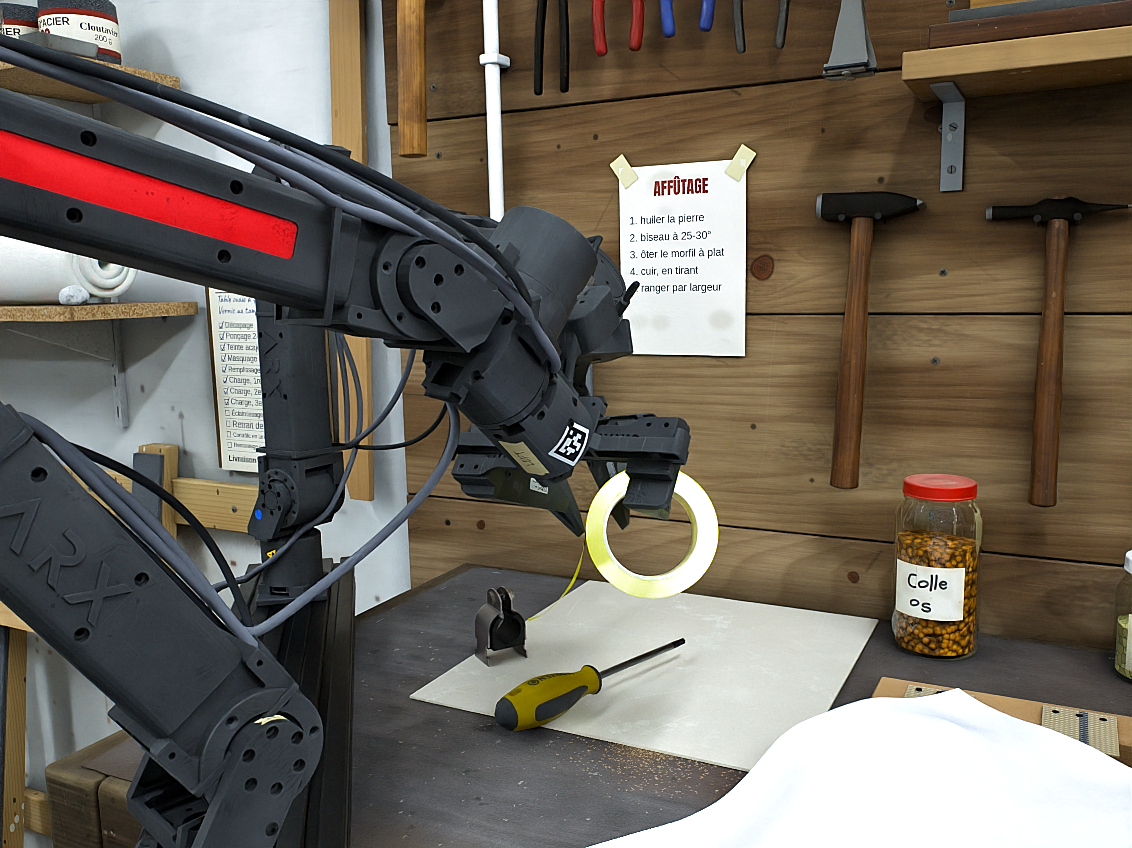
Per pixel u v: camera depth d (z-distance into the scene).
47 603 0.377
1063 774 0.660
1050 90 0.900
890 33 0.954
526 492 0.667
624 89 1.087
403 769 0.729
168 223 0.397
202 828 0.422
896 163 0.969
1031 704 0.766
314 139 1.321
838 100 0.986
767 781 0.659
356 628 1.027
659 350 1.111
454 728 0.794
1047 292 0.905
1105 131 0.884
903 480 0.931
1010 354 0.947
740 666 0.899
